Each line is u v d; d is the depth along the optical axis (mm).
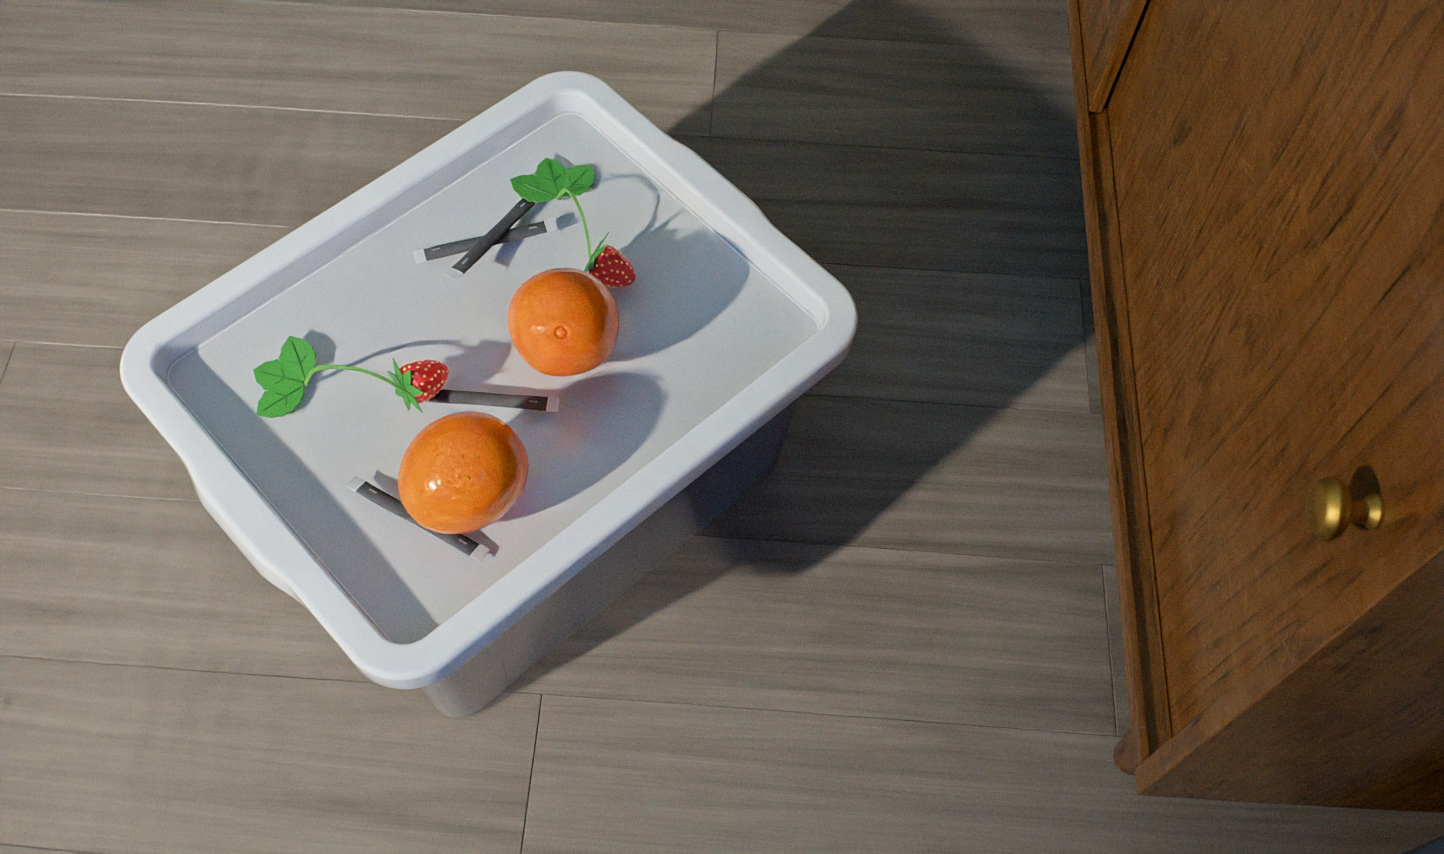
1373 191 649
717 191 1012
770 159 1327
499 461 845
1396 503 607
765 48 1399
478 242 995
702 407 948
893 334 1229
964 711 1058
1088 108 1143
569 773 1029
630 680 1065
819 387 1200
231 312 966
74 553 1110
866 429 1180
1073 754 1043
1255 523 768
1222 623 807
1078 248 1280
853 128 1348
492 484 843
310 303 986
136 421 1171
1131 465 981
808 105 1362
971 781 1031
